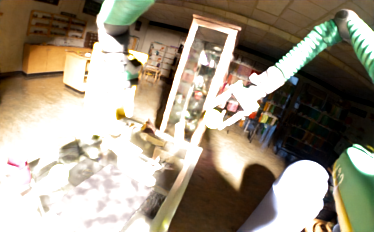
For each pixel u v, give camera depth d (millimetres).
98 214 395
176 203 559
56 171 412
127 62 336
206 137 3550
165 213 503
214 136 3735
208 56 3667
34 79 3390
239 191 2139
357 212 71
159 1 4275
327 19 1992
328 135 3351
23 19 2768
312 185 874
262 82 516
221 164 2696
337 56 3180
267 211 1090
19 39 2934
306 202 862
